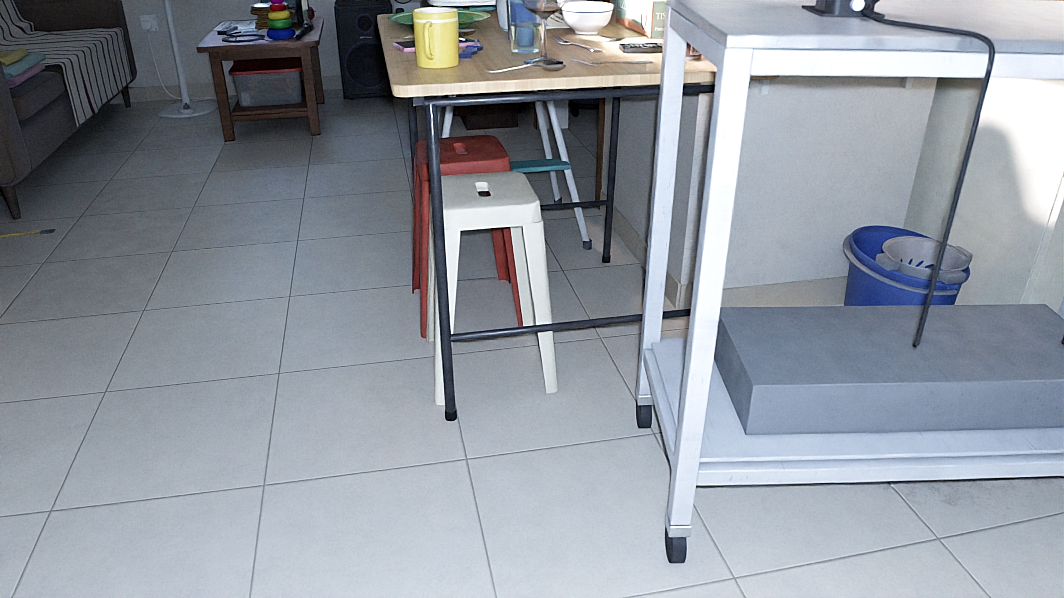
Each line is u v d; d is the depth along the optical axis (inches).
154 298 85.50
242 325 80.12
